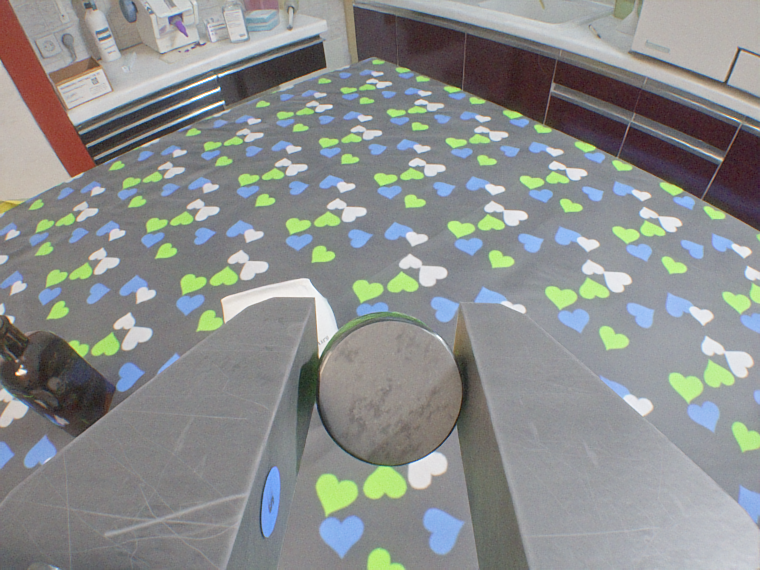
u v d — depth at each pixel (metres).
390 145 0.769
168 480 0.051
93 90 1.072
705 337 0.451
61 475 0.050
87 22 1.214
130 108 1.153
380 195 0.665
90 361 0.475
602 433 0.061
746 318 0.464
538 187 0.660
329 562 0.327
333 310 0.512
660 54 1.000
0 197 0.998
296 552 0.333
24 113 0.940
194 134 0.855
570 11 1.494
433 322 0.492
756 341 0.440
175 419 0.061
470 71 1.578
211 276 0.563
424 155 0.740
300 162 0.747
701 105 1.027
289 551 0.334
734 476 0.343
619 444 0.059
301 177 0.713
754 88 0.862
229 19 1.236
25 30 1.161
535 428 0.062
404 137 0.787
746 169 1.003
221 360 0.075
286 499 0.071
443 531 0.340
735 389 0.403
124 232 0.642
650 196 0.634
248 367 0.074
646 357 0.440
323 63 1.533
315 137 0.807
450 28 1.529
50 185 1.081
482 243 0.578
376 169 0.717
